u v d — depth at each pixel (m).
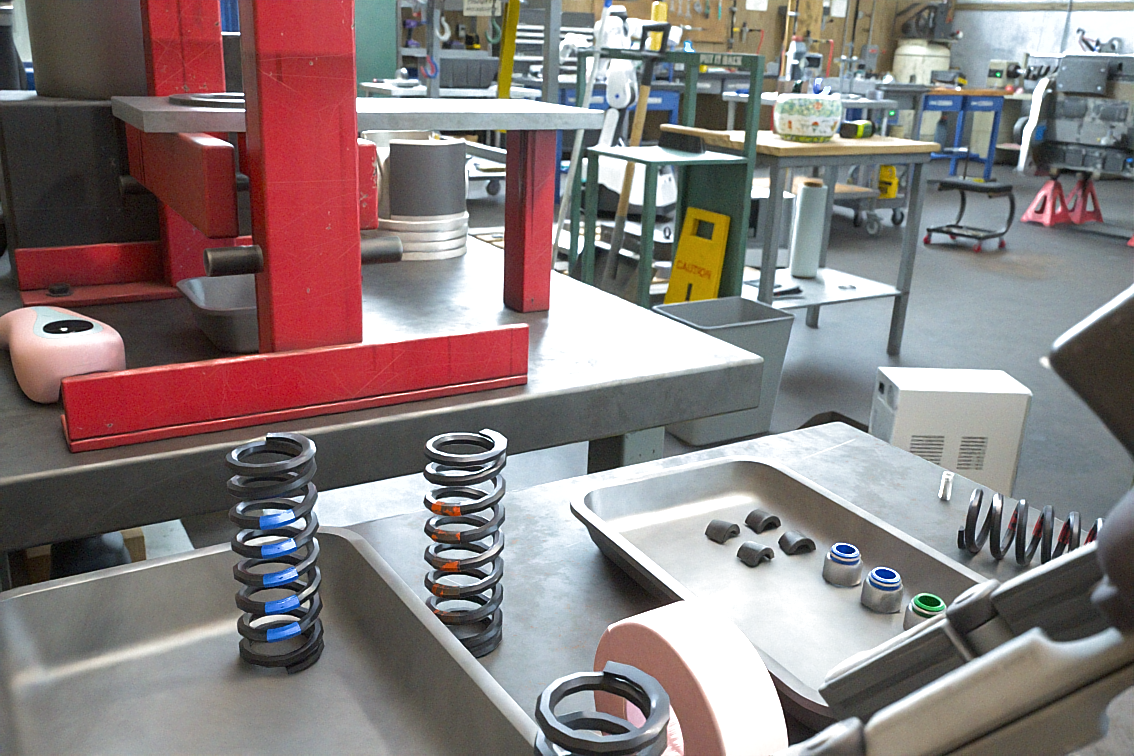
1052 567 0.174
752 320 3.184
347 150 0.612
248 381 0.614
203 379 0.600
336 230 0.623
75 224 0.896
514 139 0.878
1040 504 2.711
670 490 0.524
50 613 0.374
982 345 4.191
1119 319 0.128
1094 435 3.232
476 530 0.385
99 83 0.885
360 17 7.994
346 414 0.652
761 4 10.574
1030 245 6.514
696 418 0.792
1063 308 4.883
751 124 3.065
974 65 11.947
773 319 2.964
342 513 2.487
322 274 0.627
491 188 7.566
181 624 0.401
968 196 8.697
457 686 0.341
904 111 11.478
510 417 0.699
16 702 0.356
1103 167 6.989
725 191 3.236
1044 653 0.134
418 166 1.070
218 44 0.867
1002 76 11.136
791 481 0.527
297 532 0.391
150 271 0.929
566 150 9.318
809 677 0.394
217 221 0.620
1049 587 0.175
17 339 0.642
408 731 0.354
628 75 6.727
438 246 1.107
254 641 0.402
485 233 5.375
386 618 0.388
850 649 0.414
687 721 0.295
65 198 0.886
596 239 5.340
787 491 0.528
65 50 0.871
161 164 0.725
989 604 0.189
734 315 3.225
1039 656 0.134
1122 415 0.130
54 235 0.890
